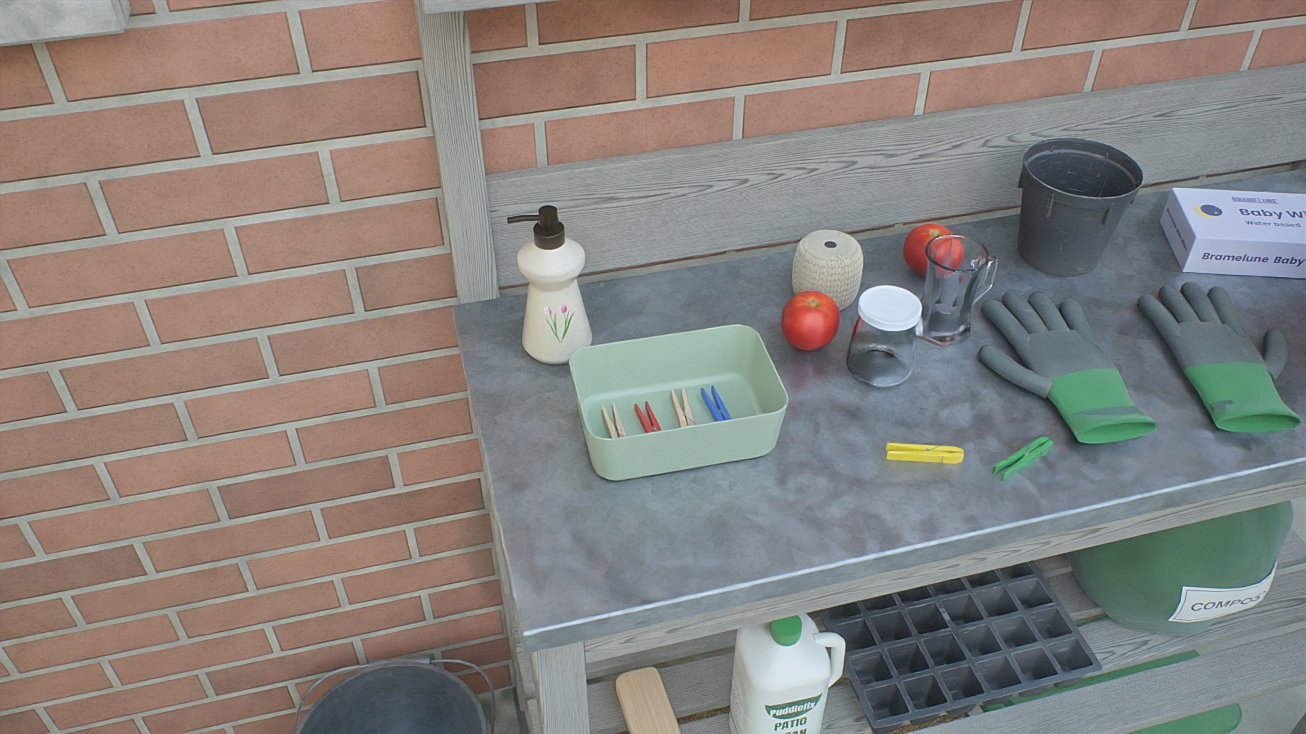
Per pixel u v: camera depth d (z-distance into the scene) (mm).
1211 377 1116
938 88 1278
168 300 1193
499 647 1760
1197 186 1419
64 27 936
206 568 1473
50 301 1156
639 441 994
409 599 1625
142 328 1207
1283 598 1589
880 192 1313
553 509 1008
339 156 1136
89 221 1110
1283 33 1360
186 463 1347
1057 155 1285
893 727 1419
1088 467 1048
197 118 1070
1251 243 1245
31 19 925
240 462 1368
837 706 1460
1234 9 1316
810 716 1313
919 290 1253
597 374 1100
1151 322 1211
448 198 1146
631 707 1405
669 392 1121
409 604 1632
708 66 1181
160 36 1011
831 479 1036
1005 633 1523
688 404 1093
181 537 1424
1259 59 1378
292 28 1038
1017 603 1523
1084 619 1945
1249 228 1259
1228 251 1255
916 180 1315
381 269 1239
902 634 1515
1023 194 1257
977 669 1445
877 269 1283
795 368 1154
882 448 1067
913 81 1263
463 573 1619
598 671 1505
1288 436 1079
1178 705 1460
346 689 1583
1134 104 1327
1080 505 1012
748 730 1330
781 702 1276
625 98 1180
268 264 1197
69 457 1294
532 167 1205
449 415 1409
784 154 1240
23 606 1430
